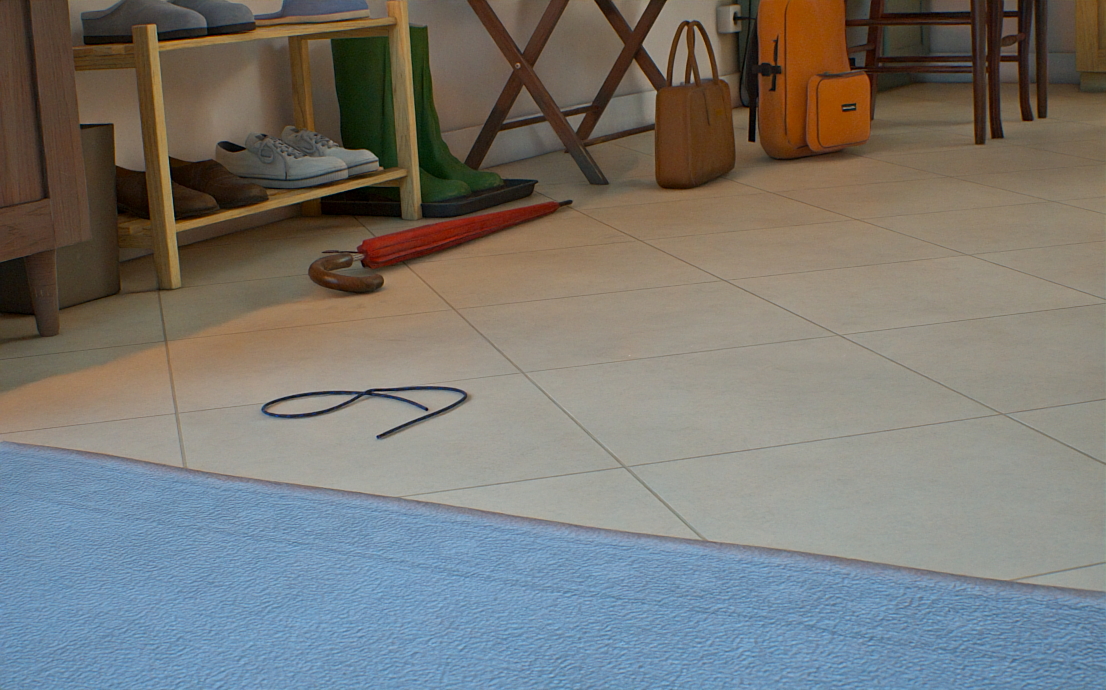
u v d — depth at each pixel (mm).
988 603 1137
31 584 1289
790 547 1303
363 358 2031
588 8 4272
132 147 2886
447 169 3338
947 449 1529
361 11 2949
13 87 2125
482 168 3863
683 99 3299
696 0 4828
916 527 1329
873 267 2423
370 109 3232
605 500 1445
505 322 2189
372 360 2018
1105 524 1303
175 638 1169
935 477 1451
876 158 3683
